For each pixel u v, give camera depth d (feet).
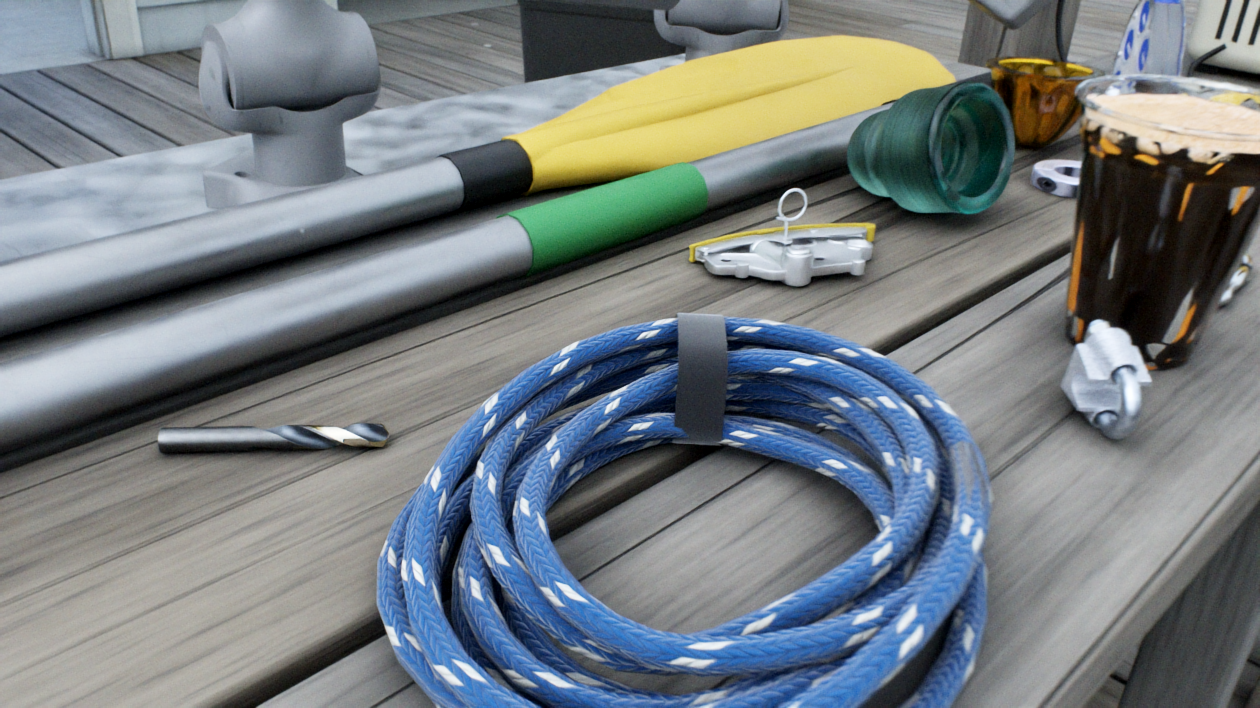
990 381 1.567
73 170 2.847
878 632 0.919
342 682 1.007
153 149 8.947
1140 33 2.655
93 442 1.337
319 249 1.887
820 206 2.179
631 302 1.751
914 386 1.285
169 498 1.243
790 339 1.390
